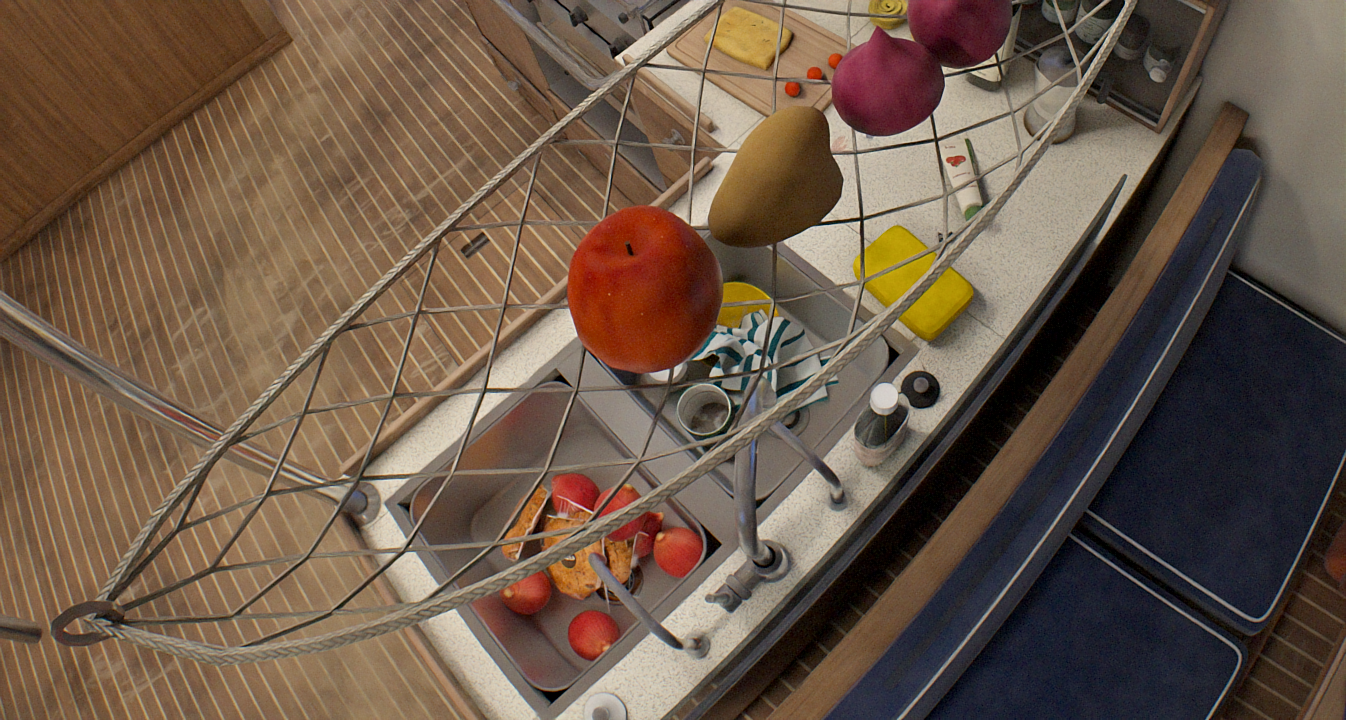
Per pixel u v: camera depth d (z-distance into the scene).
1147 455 1.195
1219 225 1.079
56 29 2.015
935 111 1.276
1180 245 1.073
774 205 0.365
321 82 2.630
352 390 1.802
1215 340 1.329
